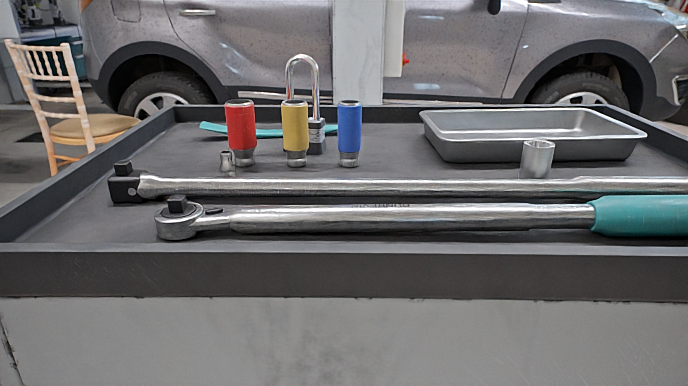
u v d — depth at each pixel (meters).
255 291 0.339
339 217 0.391
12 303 0.352
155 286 0.339
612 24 2.655
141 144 0.631
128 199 0.461
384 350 0.364
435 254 0.324
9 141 3.802
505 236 0.399
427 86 2.849
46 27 4.143
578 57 3.152
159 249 0.329
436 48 2.732
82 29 2.881
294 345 0.364
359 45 1.771
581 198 0.455
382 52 1.780
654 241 0.391
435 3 2.654
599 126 0.639
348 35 1.758
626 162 0.569
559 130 0.683
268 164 0.569
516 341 0.358
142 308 0.352
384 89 2.855
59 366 0.376
